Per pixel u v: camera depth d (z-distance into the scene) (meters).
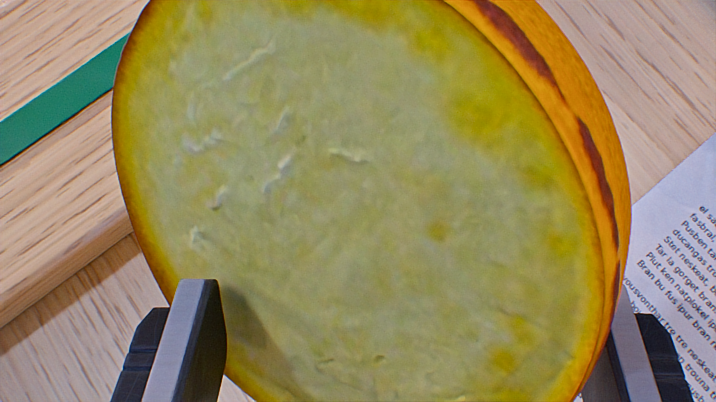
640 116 0.299
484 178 0.125
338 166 0.139
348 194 0.141
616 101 0.300
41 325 0.288
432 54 0.120
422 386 0.152
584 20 0.309
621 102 0.300
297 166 0.144
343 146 0.136
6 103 0.288
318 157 0.140
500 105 0.119
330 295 0.154
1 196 0.280
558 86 0.118
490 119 0.120
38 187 0.280
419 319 0.145
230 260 0.164
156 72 0.151
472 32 0.115
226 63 0.141
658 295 0.283
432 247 0.136
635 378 0.141
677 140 0.296
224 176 0.154
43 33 0.294
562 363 0.134
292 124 0.140
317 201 0.145
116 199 0.278
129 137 0.163
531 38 0.119
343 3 0.124
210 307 0.159
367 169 0.136
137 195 0.170
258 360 0.174
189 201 0.162
